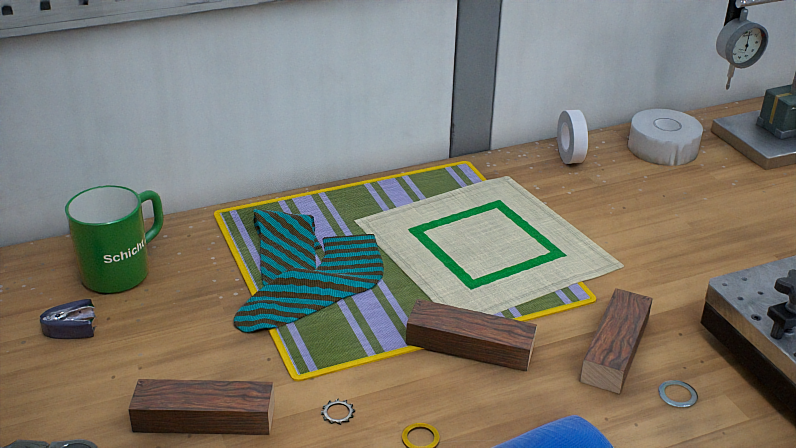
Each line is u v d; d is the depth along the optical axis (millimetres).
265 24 1151
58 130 1120
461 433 926
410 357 1013
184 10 1086
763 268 1039
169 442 910
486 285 1109
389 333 1040
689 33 1413
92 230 1038
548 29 1312
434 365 1004
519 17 1284
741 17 1237
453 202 1252
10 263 1136
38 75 1078
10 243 1171
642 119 1377
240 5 1109
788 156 1343
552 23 1310
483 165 1339
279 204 1244
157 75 1132
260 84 1189
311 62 1200
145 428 916
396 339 1032
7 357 1002
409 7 1213
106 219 1119
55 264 1135
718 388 983
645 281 1128
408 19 1222
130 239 1064
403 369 998
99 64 1098
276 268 1124
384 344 1025
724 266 1155
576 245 1183
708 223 1230
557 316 1072
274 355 1012
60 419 932
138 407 905
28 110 1094
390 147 1313
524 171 1328
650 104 1456
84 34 1074
